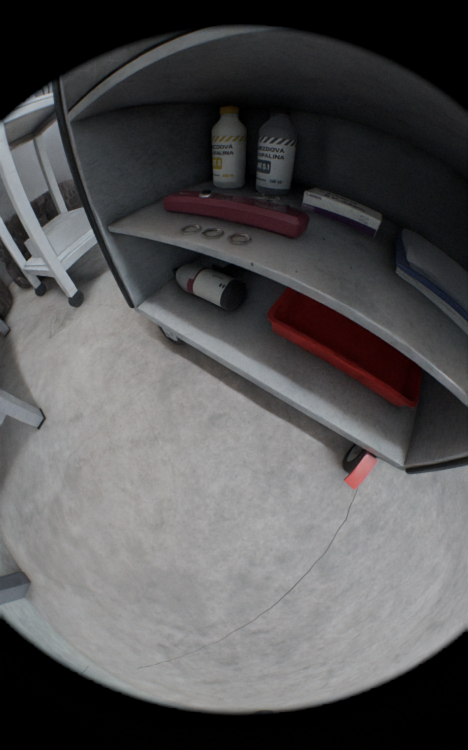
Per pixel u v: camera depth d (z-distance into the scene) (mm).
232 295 377
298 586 292
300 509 390
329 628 205
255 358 378
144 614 225
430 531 311
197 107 173
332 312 434
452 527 294
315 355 382
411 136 97
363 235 243
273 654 165
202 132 237
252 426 480
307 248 204
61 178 706
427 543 293
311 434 472
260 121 251
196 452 448
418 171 176
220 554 338
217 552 340
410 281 192
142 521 362
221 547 347
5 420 425
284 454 450
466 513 303
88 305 663
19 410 350
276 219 194
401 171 203
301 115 202
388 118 78
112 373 532
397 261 183
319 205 250
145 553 323
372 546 326
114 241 286
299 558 331
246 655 166
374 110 74
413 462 261
